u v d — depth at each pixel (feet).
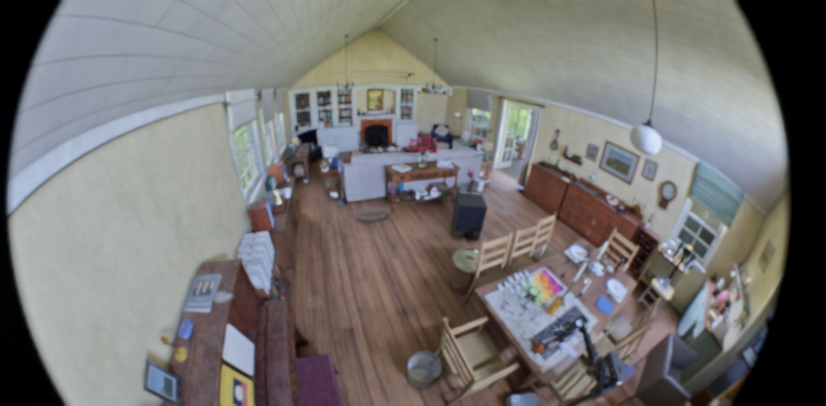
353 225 12.870
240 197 7.472
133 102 1.603
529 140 16.309
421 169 13.805
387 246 11.370
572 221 12.374
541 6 6.484
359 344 6.654
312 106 22.251
